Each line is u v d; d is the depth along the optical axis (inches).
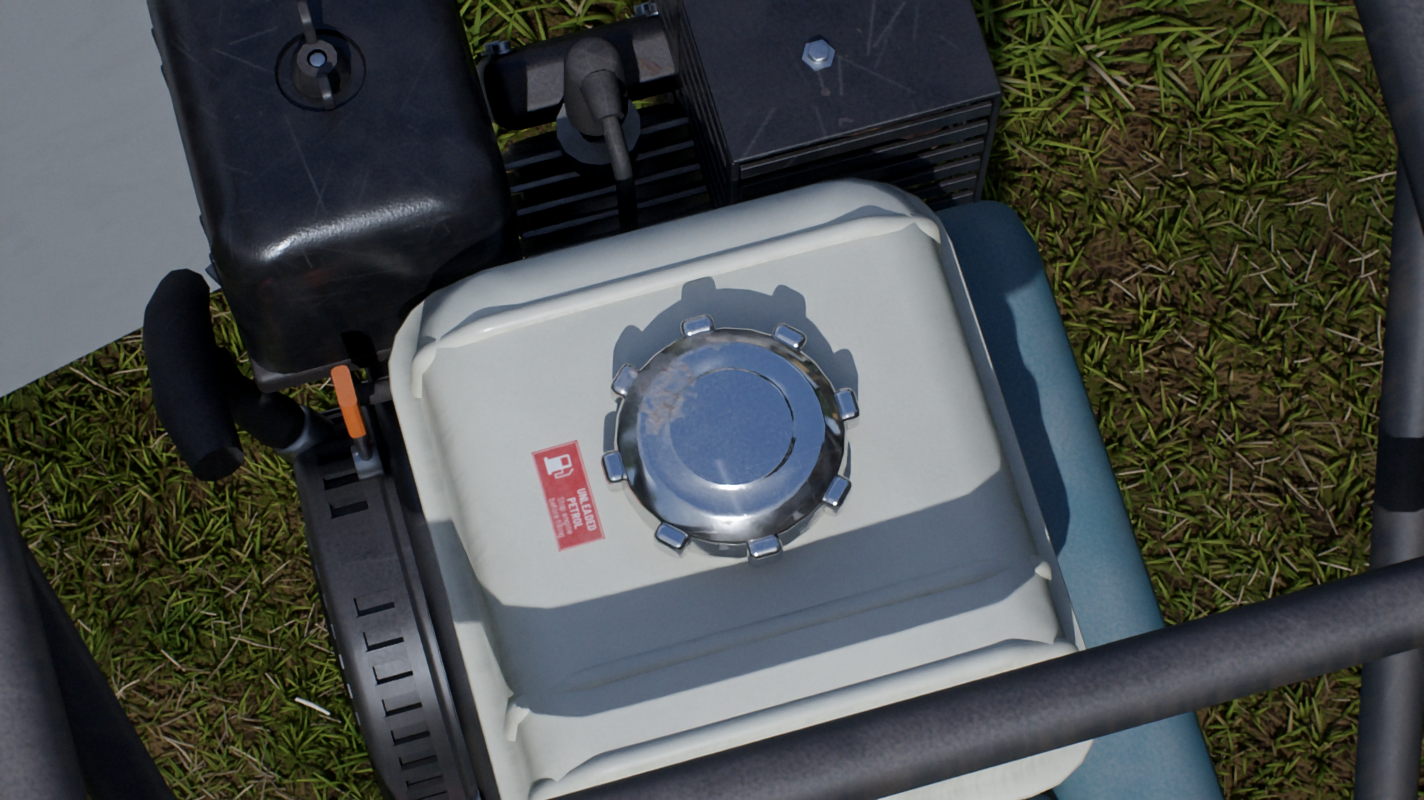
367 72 36.09
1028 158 72.52
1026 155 72.55
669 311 35.09
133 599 69.27
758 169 36.16
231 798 67.84
